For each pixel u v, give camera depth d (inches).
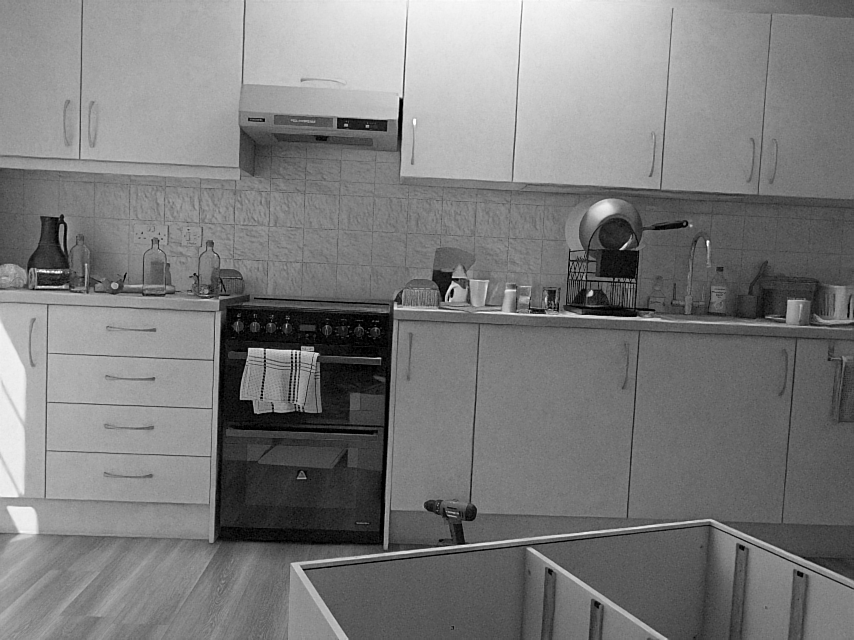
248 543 115.69
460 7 120.76
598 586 80.94
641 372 115.39
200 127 120.49
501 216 135.56
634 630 61.54
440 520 118.59
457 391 114.50
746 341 115.69
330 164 133.77
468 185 130.82
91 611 91.39
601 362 115.05
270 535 116.00
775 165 123.06
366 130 116.10
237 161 121.08
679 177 123.99
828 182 124.99
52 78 119.10
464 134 122.17
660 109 123.10
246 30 119.74
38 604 92.55
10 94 119.03
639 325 114.08
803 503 117.81
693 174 124.04
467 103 121.85
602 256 117.01
